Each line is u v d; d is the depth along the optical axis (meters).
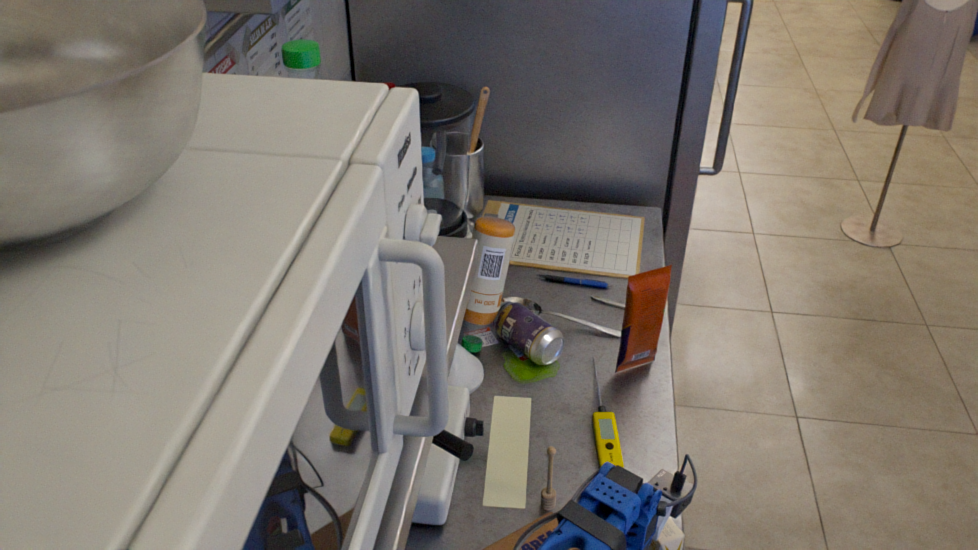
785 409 2.542
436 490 1.079
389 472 0.593
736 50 1.679
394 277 0.567
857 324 2.885
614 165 1.803
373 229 0.490
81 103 0.347
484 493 1.154
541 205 1.796
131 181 0.395
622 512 0.799
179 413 0.326
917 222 3.439
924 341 2.812
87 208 0.385
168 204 0.457
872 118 3.069
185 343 0.361
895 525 2.193
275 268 0.408
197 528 0.287
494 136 1.801
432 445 1.143
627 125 1.746
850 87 4.595
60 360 0.351
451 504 1.140
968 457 2.389
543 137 1.787
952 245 3.299
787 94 4.509
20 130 0.336
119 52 0.503
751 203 3.554
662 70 1.670
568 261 1.614
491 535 1.099
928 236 3.352
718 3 1.583
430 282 0.513
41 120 0.339
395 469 0.614
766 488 2.291
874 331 2.854
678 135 1.761
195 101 0.427
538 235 1.690
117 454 0.309
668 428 1.260
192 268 0.407
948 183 3.712
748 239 3.323
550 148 1.800
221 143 0.518
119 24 0.496
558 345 1.365
